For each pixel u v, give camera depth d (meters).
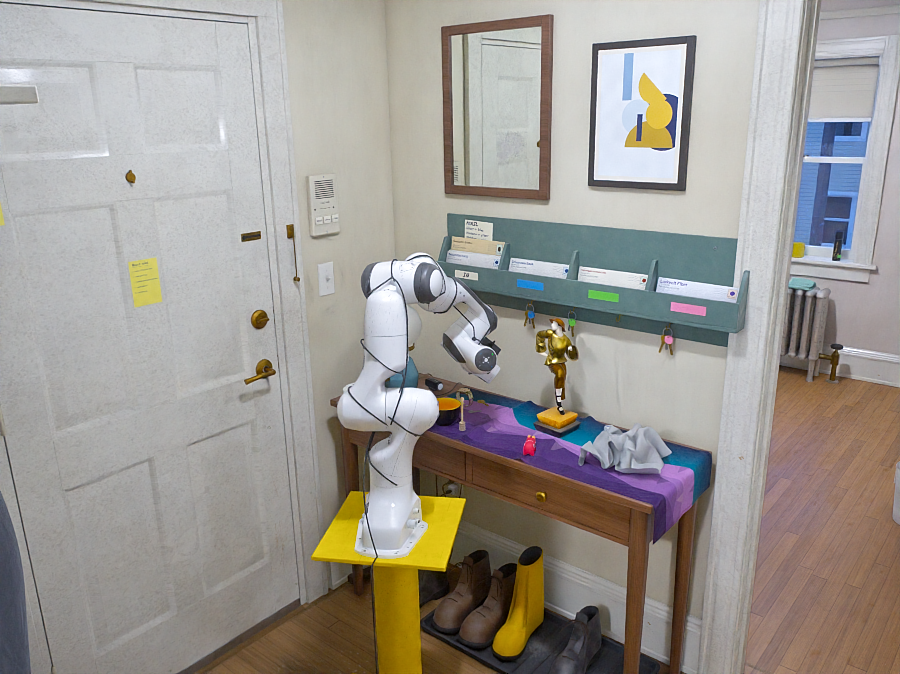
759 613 2.703
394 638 2.019
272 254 2.420
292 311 2.504
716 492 2.205
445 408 2.441
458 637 2.560
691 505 2.084
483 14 2.354
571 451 2.189
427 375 2.850
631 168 2.141
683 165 2.039
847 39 4.552
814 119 4.834
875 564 2.976
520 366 2.594
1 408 1.867
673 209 2.105
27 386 1.906
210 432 2.356
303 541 2.731
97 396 2.056
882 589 2.822
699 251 2.073
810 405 4.561
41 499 1.983
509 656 2.471
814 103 4.819
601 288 2.226
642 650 2.517
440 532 1.948
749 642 2.558
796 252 5.012
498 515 2.834
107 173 1.968
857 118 4.677
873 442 4.046
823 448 3.988
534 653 2.519
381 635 2.036
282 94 2.324
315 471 2.703
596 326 2.358
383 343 1.807
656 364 2.255
